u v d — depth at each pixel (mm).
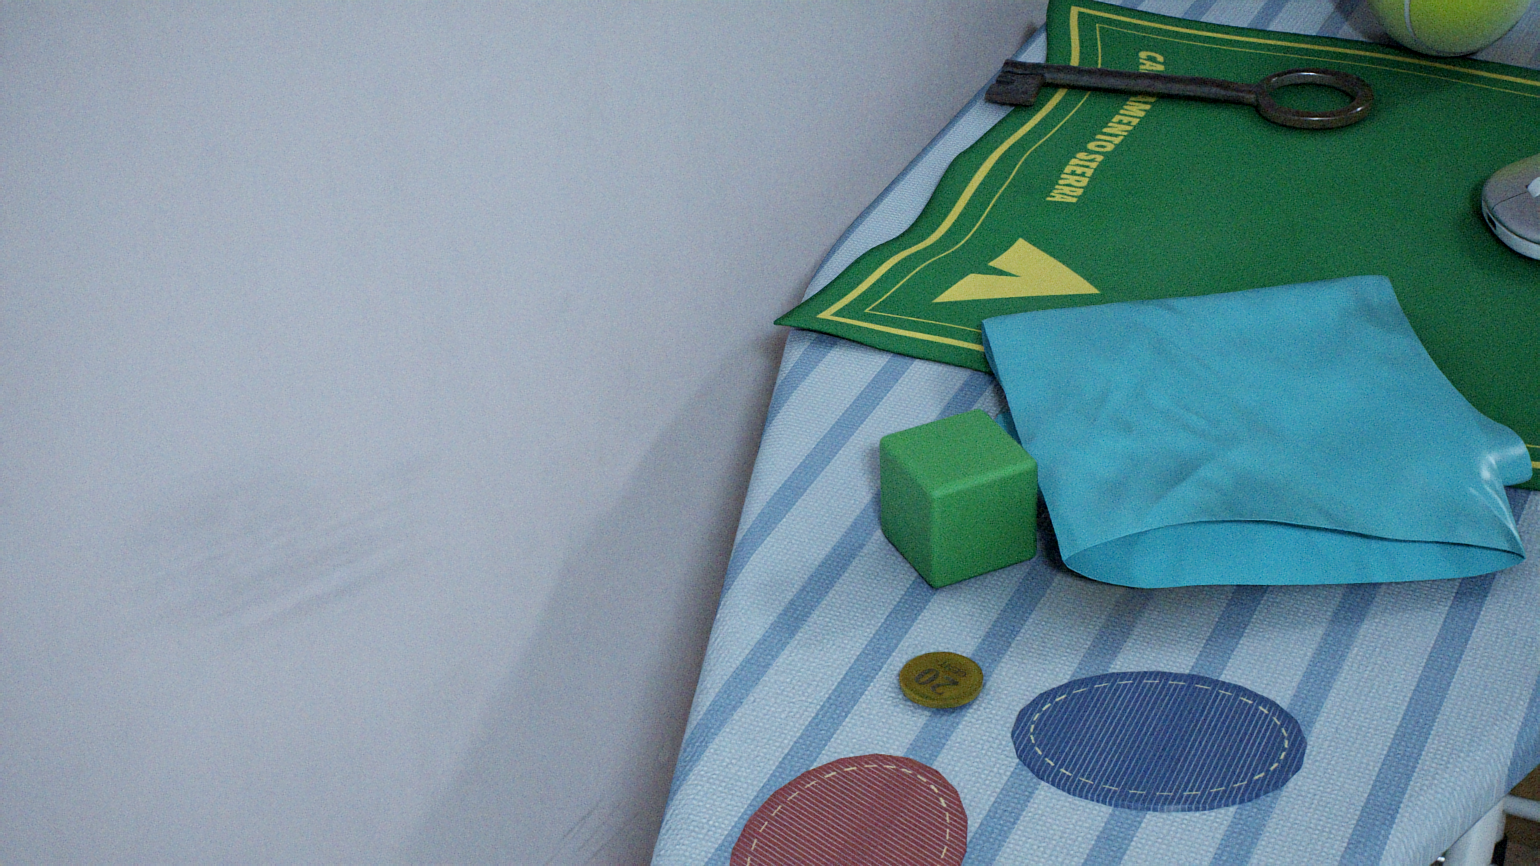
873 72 985
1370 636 675
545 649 832
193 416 633
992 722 652
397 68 684
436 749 779
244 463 657
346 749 731
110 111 581
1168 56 999
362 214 683
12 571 582
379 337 703
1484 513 696
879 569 713
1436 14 951
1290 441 722
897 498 706
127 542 619
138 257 601
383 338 705
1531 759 647
